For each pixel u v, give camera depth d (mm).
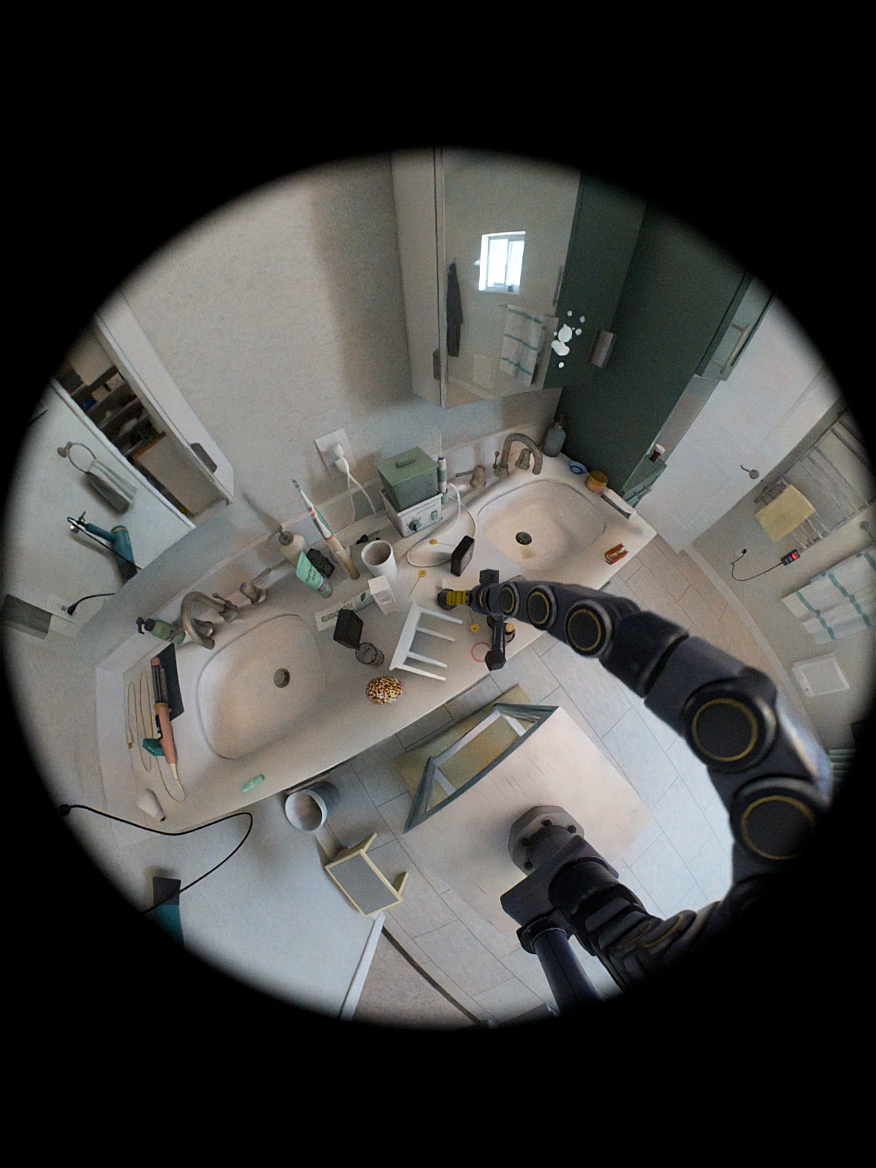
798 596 812
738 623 1331
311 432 423
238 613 551
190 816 309
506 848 377
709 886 516
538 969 465
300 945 317
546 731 493
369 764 1099
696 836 725
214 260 106
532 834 358
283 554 517
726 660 88
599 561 596
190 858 311
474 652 503
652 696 113
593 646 159
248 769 384
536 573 583
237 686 609
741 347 284
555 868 239
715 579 1473
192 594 411
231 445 342
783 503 745
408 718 446
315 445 451
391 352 370
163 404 169
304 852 705
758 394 590
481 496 704
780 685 1042
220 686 561
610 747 1078
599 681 1251
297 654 669
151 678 414
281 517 536
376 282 245
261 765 391
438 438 615
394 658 437
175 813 303
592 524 753
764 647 1173
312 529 601
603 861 230
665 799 887
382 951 565
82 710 272
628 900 136
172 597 465
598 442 675
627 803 394
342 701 460
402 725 440
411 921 678
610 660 145
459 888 334
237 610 550
